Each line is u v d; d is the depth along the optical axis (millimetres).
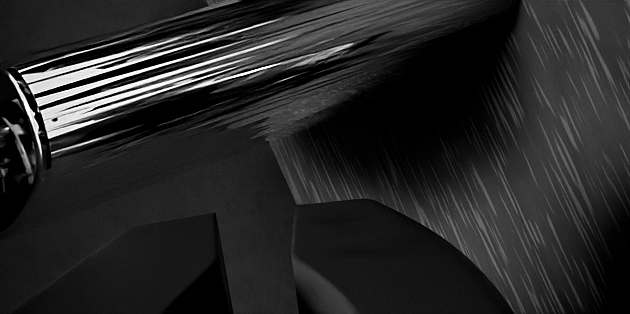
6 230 208
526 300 271
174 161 212
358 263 142
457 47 242
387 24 220
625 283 243
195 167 229
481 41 248
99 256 159
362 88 233
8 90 183
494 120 260
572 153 243
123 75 189
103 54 190
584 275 252
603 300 250
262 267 354
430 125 280
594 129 236
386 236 152
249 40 203
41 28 344
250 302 349
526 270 267
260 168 365
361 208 166
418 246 146
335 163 320
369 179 309
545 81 243
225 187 357
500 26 246
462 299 128
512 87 252
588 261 250
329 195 328
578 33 232
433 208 289
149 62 192
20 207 197
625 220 237
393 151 296
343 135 313
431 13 227
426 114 280
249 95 204
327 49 212
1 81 185
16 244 320
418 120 283
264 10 208
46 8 347
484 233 276
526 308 272
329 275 139
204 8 207
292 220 365
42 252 323
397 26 222
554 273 260
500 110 258
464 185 276
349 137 311
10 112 186
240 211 357
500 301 128
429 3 226
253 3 209
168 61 194
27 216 198
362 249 148
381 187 305
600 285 249
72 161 186
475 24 237
